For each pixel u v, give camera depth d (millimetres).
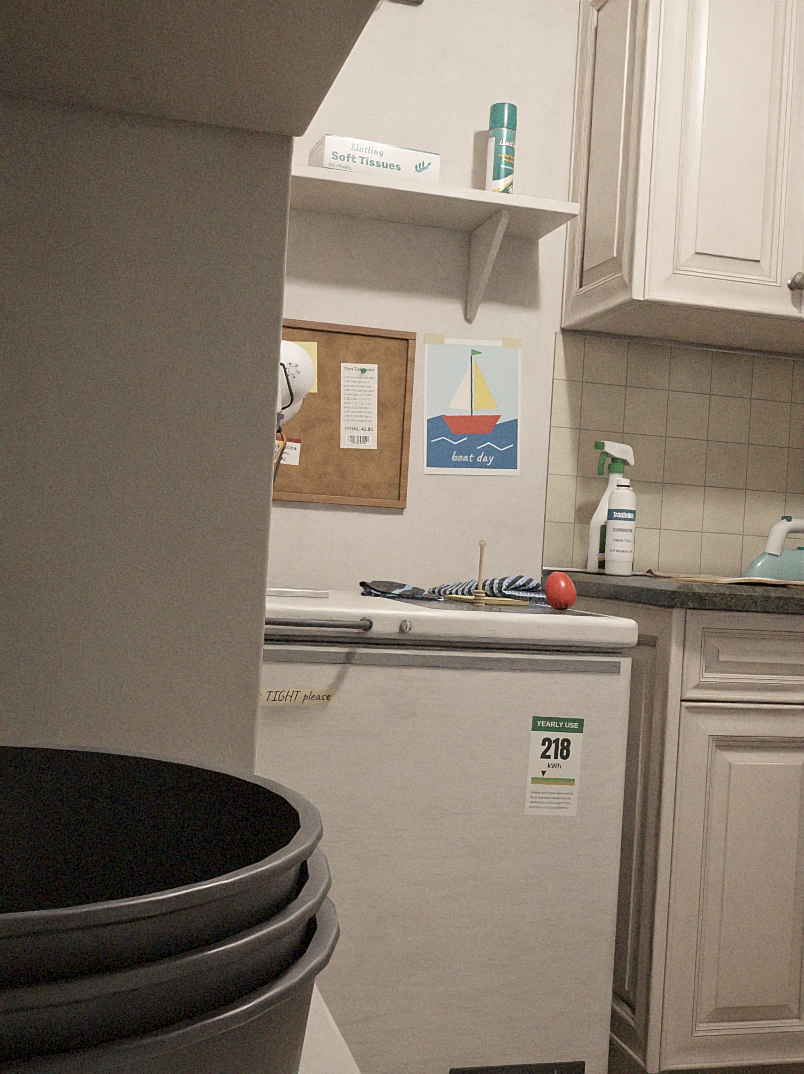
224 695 506
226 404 505
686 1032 2017
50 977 200
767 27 2290
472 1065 1831
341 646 1784
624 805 2142
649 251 2230
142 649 497
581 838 1872
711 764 2025
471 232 2511
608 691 1880
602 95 2422
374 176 2231
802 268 2317
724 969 2034
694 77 2263
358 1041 1785
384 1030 1795
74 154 488
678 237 2251
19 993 191
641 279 2229
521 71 2534
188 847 329
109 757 344
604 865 1882
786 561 2545
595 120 2449
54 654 488
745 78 2279
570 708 1865
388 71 2461
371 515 2464
